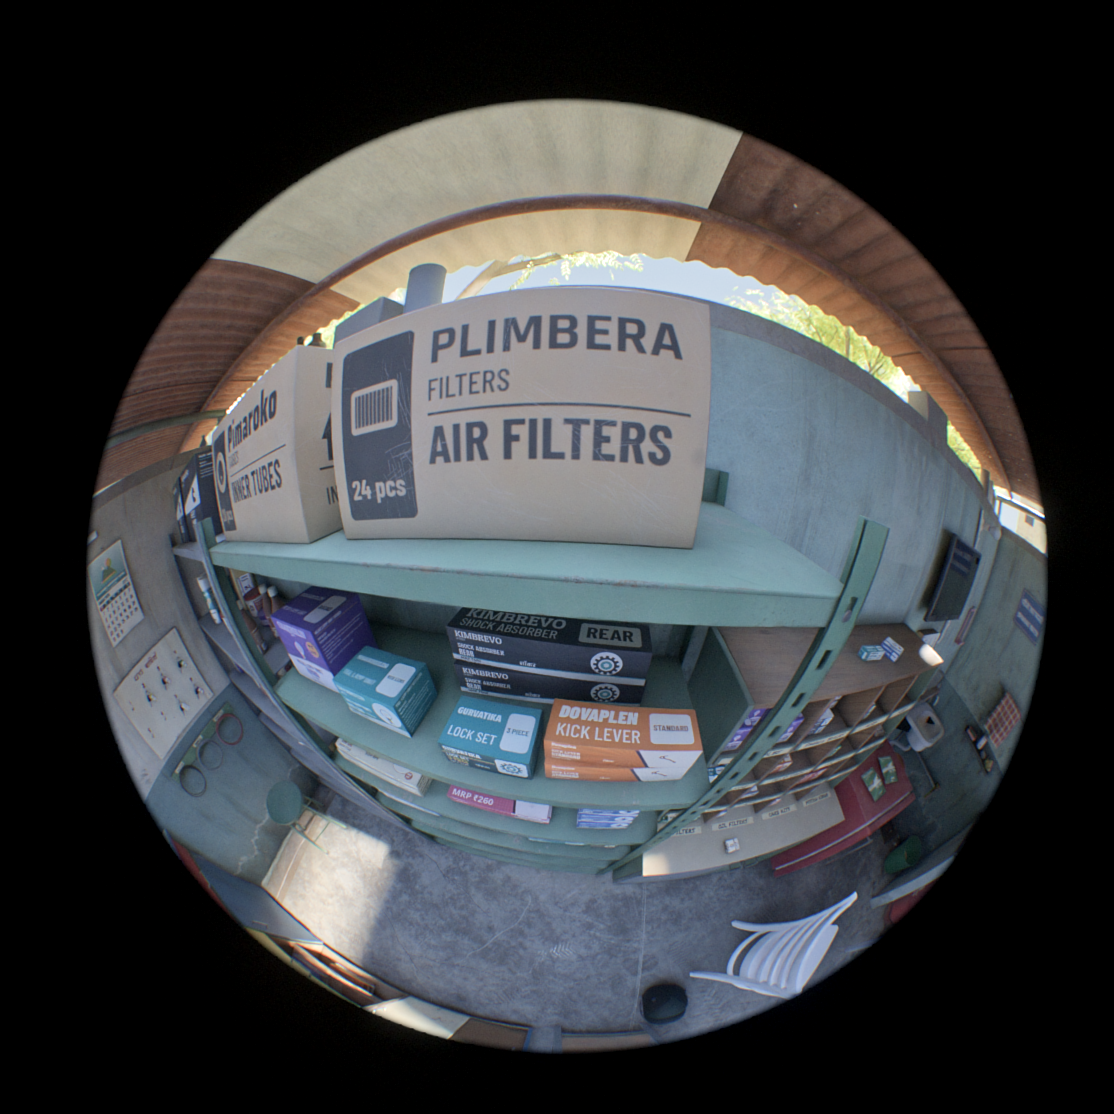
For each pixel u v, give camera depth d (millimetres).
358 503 204
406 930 409
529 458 186
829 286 188
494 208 176
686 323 132
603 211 211
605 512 200
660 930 541
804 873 557
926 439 247
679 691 512
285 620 374
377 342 140
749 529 290
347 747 519
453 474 192
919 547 381
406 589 177
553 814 517
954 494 255
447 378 159
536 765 371
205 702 428
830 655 159
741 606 154
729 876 761
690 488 187
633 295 125
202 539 206
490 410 171
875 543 116
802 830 498
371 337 137
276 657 470
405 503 203
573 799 319
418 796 509
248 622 417
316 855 598
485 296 129
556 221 245
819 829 464
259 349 323
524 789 331
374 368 151
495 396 166
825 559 468
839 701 470
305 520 203
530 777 341
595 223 249
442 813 481
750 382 352
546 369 157
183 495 248
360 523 213
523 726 378
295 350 121
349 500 203
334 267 196
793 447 386
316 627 376
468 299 129
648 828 472
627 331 140
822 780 532
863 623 519
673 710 360
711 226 191
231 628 309
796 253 138
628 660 419
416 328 138
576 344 147
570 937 552
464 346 148
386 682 388
